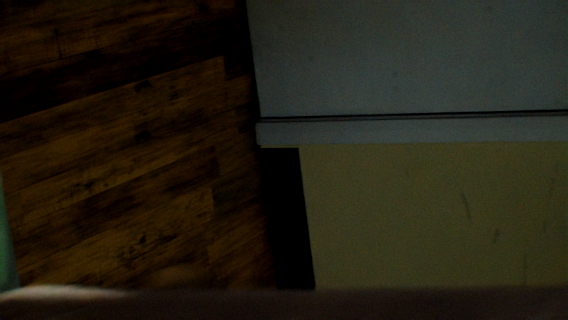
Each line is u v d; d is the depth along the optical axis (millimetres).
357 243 2504
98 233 2099
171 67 2301
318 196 2531
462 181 2334
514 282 2320
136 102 2203
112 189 2137
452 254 2384
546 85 2192
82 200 2063
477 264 2357
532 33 2183
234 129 2494
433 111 2337
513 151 2258
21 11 1932
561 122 2177
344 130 2442
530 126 2213
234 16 2500
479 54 2253
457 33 2269
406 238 2435
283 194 2577
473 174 2317
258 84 2552
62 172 2018
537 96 2207
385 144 2412
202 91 2393
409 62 2341
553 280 2271
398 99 2374
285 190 2571
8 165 1902
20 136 1928
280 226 2601
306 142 2500
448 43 2284
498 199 2299
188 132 2348
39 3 1971
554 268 2265
